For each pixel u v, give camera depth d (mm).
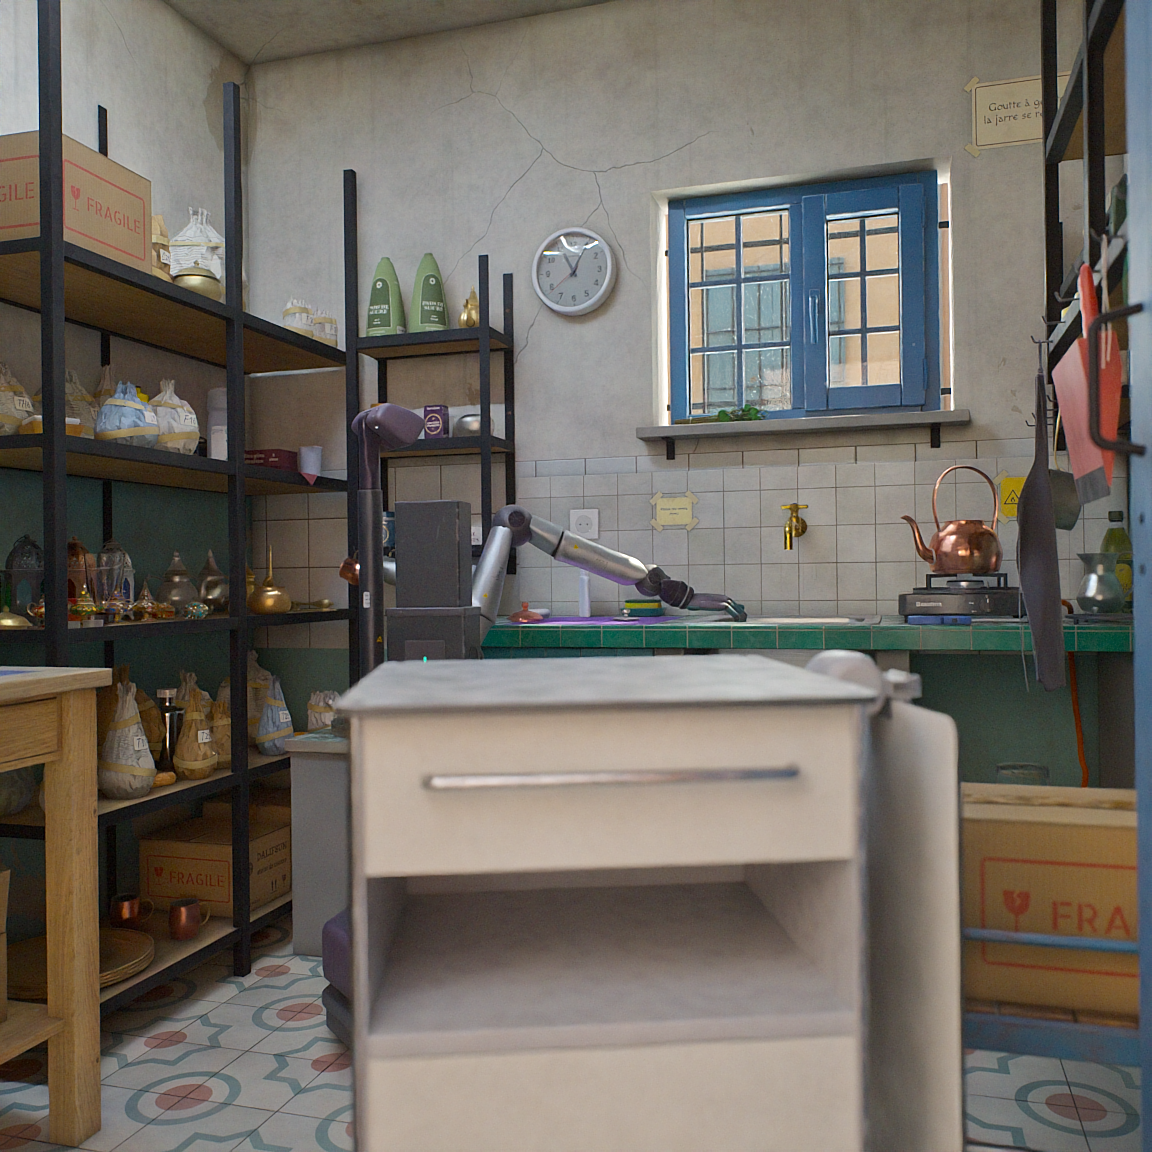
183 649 2998
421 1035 856
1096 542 2613
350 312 3009
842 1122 885
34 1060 2146
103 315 2538
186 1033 2265
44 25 2028
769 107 2856
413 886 1238
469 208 3110
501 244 3081
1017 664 2677
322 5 2982
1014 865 1248
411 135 3164
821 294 2873
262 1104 1955
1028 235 2668
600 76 2993
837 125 2804
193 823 2888
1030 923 1243
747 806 879
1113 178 2611
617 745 870
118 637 2186
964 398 2713
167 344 2860
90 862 1853
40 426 2102
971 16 2706
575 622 2547
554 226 3034
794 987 943
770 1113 880
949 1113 936
